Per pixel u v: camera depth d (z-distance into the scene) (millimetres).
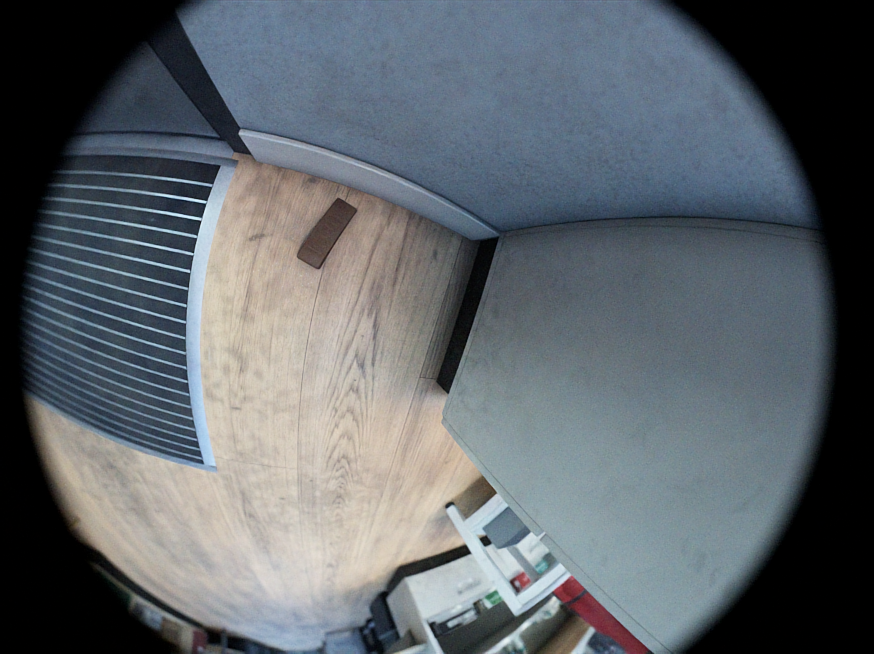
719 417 66
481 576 700
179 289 214
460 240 416
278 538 409
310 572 510
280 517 398
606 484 132
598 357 177
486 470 271
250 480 343
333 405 394
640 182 106
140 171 111
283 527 409
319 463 411
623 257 162
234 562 349
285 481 384
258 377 317
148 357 198
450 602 543
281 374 336
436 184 257
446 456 578
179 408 243
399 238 366
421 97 113
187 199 182
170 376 228
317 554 493
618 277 167
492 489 791
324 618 759
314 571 517
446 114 127
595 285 191
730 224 62
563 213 215
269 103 113
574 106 78
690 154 52
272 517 387
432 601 541
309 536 456
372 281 367
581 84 60
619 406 147
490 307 344
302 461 392
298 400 361
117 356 157
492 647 326
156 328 202
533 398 238
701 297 92
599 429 158
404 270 386
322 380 373
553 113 92
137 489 178
